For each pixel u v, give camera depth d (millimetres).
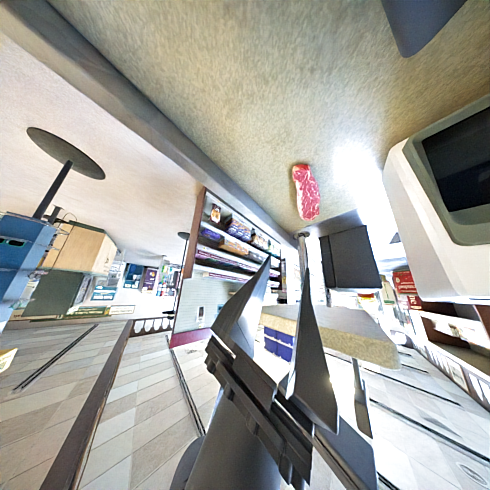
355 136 131
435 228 97
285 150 148
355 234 295
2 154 1174
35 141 1020
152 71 100
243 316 95
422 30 56
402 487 2002
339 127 125
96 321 5973
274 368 4920
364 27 78
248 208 217
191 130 136
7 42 604
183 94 111
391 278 904
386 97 104
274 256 2449
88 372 2703
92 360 3107
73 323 5486
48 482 1211
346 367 5368
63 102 797
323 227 306
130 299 6990
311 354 65
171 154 135
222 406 80
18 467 1299
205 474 62
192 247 1163
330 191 200
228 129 132
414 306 692
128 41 88
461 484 2087
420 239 109
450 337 1003
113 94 96
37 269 2257
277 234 300
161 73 100
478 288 77
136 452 2188
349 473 168
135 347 5766
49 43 76
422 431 2883
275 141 140
